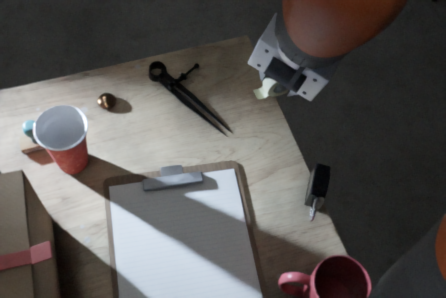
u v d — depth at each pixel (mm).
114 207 848
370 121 1928
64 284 789
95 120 930
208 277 802
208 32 2087
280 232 849
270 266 821
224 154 912
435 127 1932
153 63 971
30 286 613
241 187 880
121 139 914
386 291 271
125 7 2124
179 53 1014
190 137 925
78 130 851
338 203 1760
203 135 928
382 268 1660
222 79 990
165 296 785
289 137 937
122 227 833
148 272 801
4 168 875
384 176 1820
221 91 976
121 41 2038
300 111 1930
